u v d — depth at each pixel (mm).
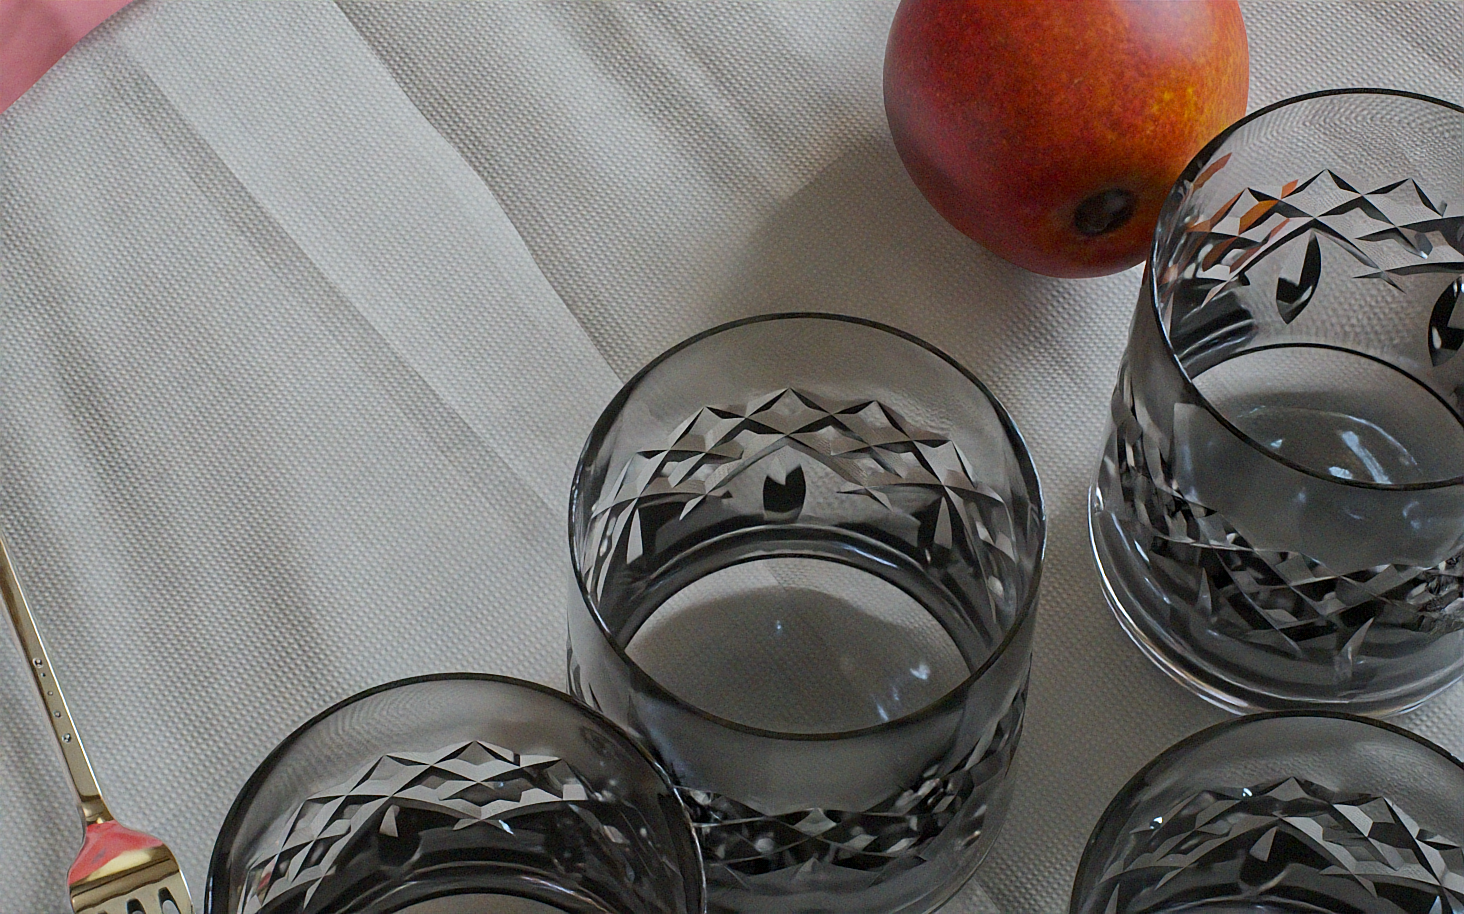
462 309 770
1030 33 722
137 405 760
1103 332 770
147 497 751
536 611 742
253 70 794
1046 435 760
